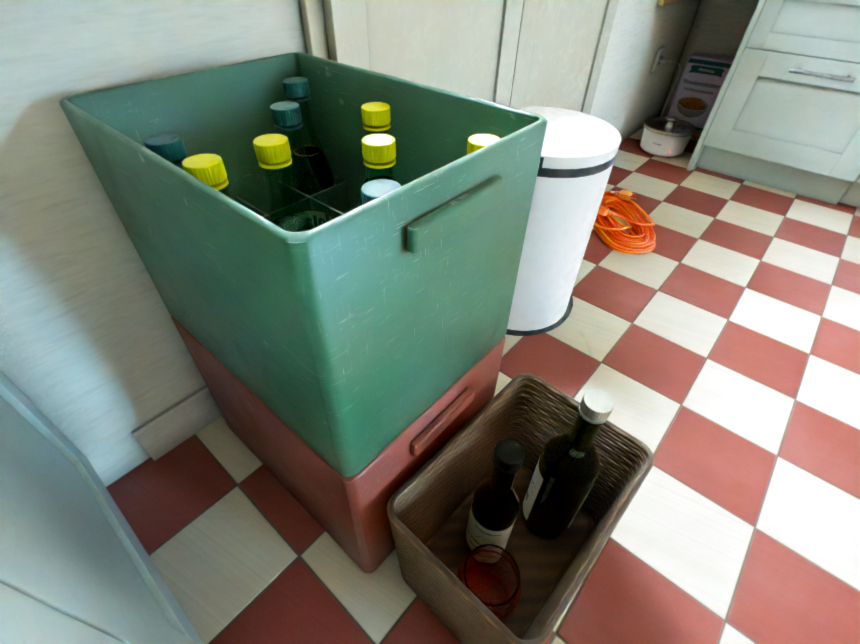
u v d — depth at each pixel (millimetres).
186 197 328
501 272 492
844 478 771
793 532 702
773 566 665
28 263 520
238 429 755
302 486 623
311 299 285
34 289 536
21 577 220
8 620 184
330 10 619
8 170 469
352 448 417
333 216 612
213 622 604
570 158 733
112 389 672
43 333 566
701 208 1491
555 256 875
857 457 802
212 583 639
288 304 301
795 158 1483
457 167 335
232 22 565
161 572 649
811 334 1040
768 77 1430
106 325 621
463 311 463
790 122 1451
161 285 562
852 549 684
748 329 1051
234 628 599
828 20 1282
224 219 299
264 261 290
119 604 328
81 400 644
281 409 473
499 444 502
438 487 600
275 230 260
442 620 591
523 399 683
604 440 608
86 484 579
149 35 506
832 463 793
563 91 1252
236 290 363
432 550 668
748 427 847
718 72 1854
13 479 340
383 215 296
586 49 1240
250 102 581
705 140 1627
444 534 686
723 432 838
